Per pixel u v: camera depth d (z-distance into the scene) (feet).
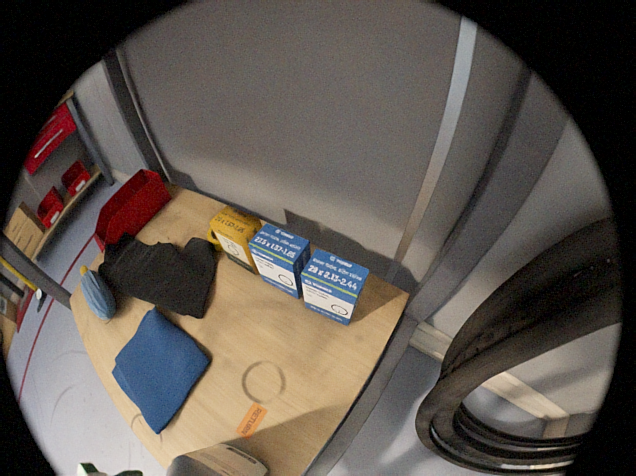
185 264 1.371
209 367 1.127
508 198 0.435
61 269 2.556
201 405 1.030
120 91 0.846
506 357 0.494
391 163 0.801
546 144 0.227
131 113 1.121
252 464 0.773
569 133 0.188
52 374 1.615
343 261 0.979
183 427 0.965
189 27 0.423
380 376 1.133
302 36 0.446
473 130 0.473
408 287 1.389
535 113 0.192
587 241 0.270
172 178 2.075
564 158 0.265
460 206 0.750
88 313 1.295
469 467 1.184
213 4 0.294
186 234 1.566
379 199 0.997
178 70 0.737
